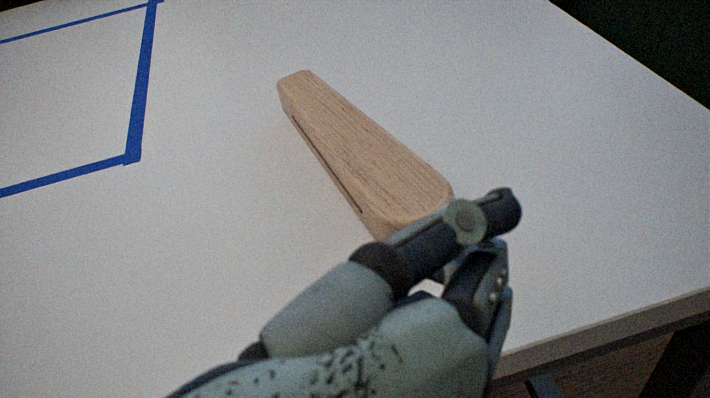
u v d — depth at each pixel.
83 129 0.513
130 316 0.327
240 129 0.465
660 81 0.414
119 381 0.293
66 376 0.302
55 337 0.325
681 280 0.281
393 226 0.303
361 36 0.560
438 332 0.117
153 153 0.460
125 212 0.405
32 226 0.412
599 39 0.475
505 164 0.372
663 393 0.463
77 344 0.318
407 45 0.528
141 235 0.382
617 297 0.280
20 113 0.563
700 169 0.337
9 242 0.402
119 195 0.423
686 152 0.351
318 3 0.647
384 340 0.112
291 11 0.643
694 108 0.383
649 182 0.337
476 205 0.144
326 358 0.107
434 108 0.438
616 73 0.432
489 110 0.423
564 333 0.270
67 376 0.302
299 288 0.321
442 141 0.404
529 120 0.405
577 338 0.276
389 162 0.339
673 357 0.433
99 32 0.702
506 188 0.154
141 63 0.604
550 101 0.418
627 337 0.315
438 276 0.193
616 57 0.449
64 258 0.378
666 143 0.360
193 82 0.547
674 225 0.308
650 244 0.301
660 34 1.378
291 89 0.430
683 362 0.421
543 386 0.836
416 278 0.132
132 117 0.513
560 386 1.048
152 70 0.586
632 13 1.460
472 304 0.130
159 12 0.720
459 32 0.530
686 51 1.305
